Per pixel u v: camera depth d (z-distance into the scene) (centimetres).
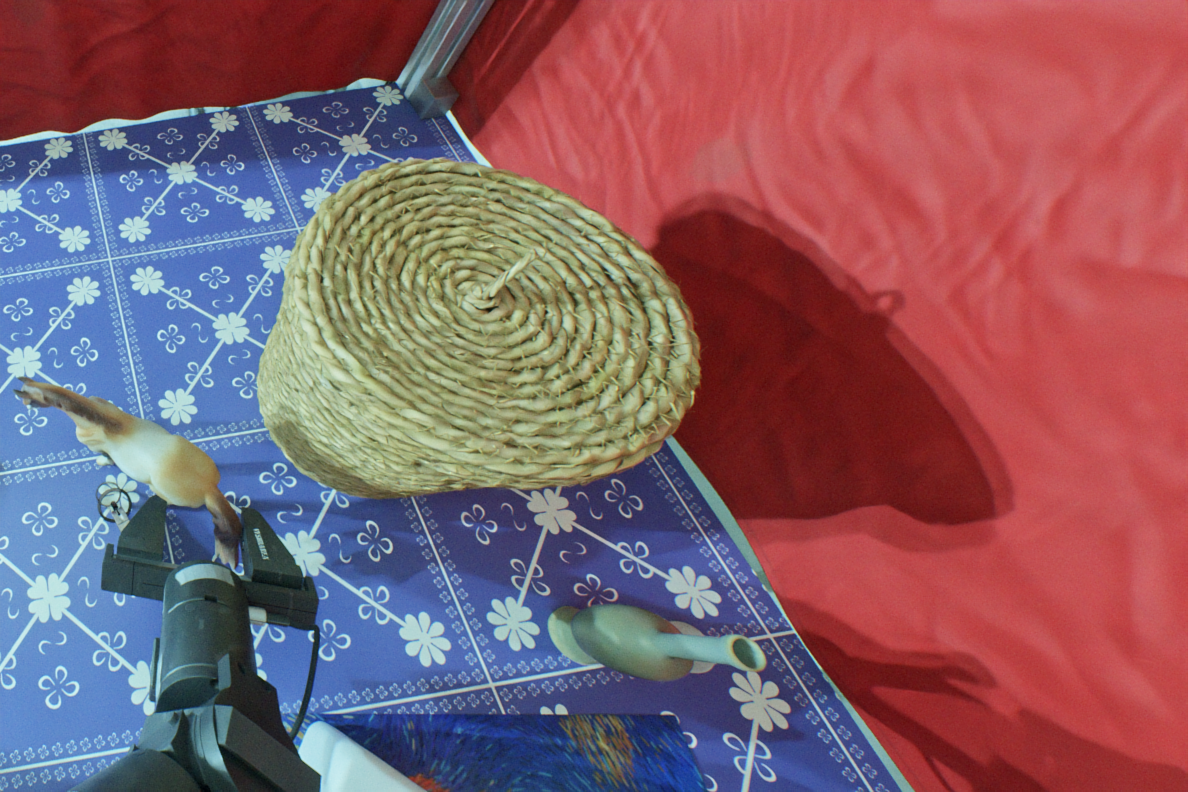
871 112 35.7
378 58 74.1
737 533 59.2
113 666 45.8
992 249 32.2
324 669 44.8
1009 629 33.4
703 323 48.1
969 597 34.9
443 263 37.6
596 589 46.2
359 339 34.9
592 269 36.6
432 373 33.5
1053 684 32.1
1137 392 28.6
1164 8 26.2
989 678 34.5
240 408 55.7
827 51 37.1
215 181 70.0
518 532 48.7
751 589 45.5
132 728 43.8
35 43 63.6
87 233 67.4
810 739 40.8
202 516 51.0
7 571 49.8
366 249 38.5
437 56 68.3
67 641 46.9
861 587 40.0
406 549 48.6
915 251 35.2
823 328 40.0
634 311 34.6
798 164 39.6
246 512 44.1
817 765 40.1
